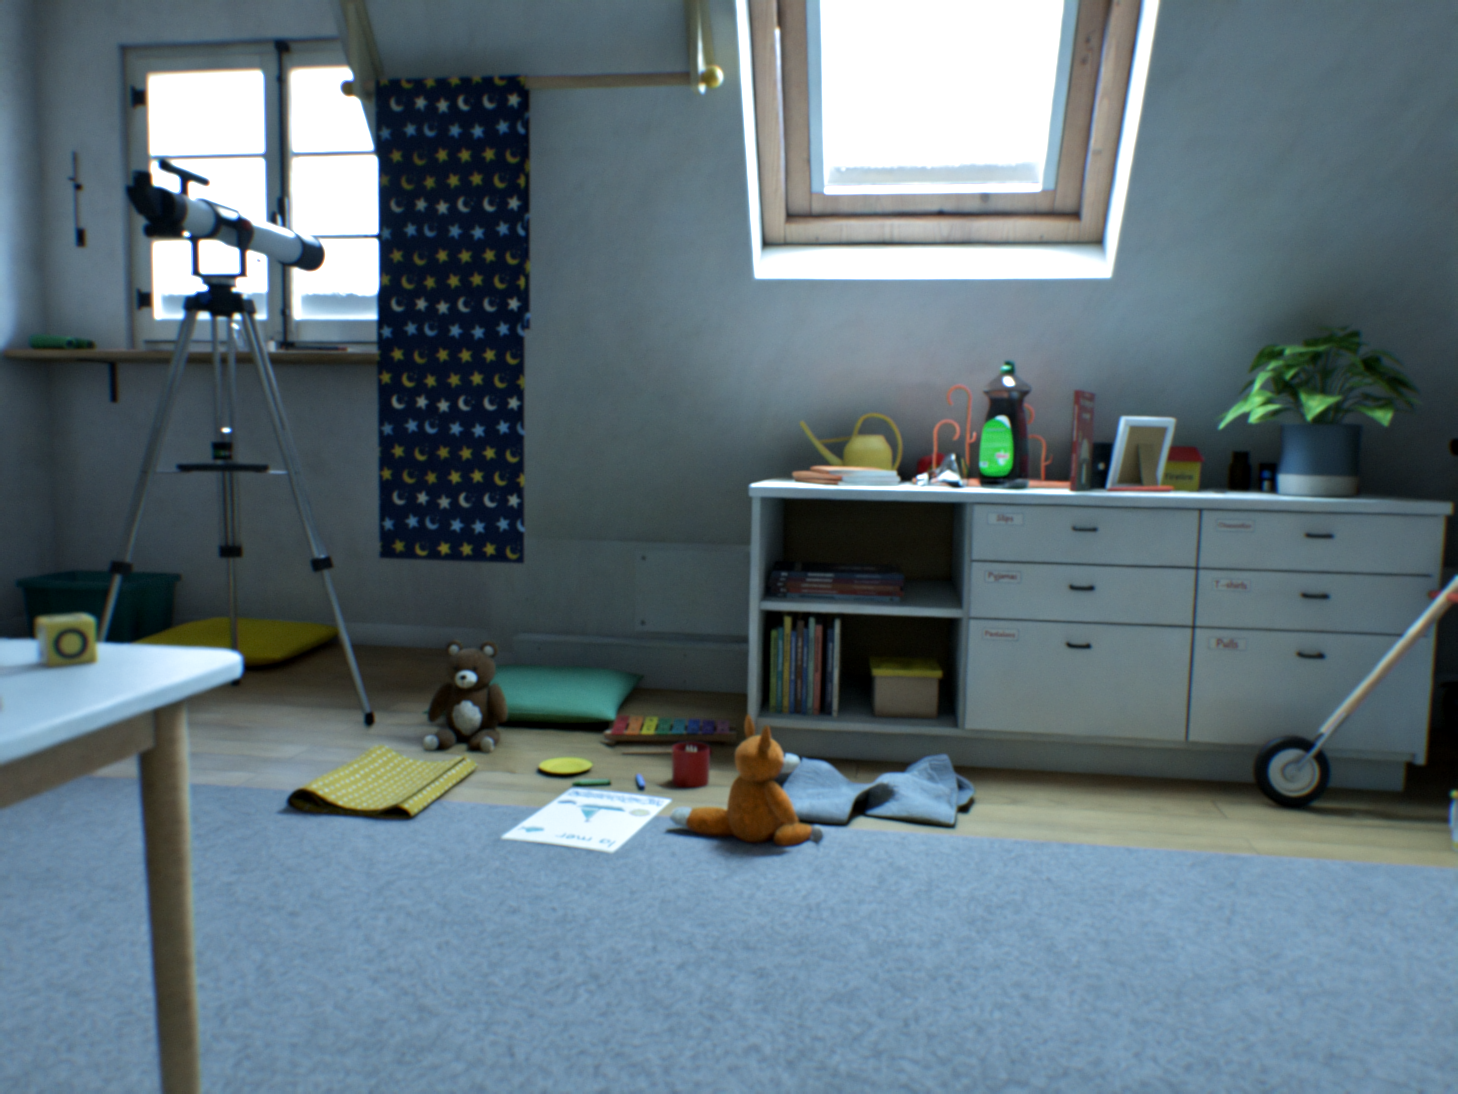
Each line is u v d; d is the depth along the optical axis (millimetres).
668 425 2895
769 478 2972
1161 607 2294
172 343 3777
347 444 3685
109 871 1767
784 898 1716
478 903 1676
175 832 1034
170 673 974
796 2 2324
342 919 1610
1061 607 2323
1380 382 2207
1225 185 2288
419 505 2369
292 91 3617
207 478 3771
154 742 1014
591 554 3216
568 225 2542
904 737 2459
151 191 2367
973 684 2365
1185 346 2549
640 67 2278
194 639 3301
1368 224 2304
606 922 1618
